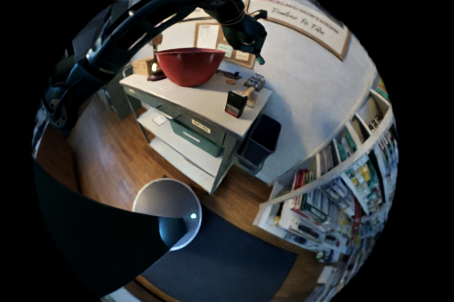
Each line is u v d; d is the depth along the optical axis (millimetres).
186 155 628
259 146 407
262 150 412
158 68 383
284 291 394
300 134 584
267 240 799
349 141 268
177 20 60
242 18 87
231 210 947
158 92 345
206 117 288
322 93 334
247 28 104
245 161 506
